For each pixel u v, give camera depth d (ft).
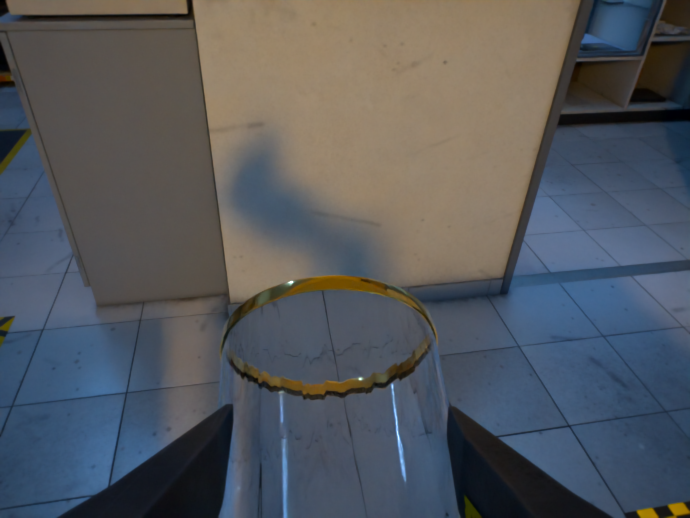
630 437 4.501
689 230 7.300
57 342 5.241
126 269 5.480
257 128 4.376
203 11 3.781
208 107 4.200
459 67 4.372
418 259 5.551
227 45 3.947
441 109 4.570
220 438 0.353
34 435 4.367
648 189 8.280
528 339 5.449
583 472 4.218
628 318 5.758
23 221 7.049
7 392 4.721
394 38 4.136
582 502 0.264
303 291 0.433
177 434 4.410
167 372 4.961
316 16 3.937
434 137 4.721
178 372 4.964
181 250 5.461
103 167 4.780
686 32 9.742
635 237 7.115
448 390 4.869
